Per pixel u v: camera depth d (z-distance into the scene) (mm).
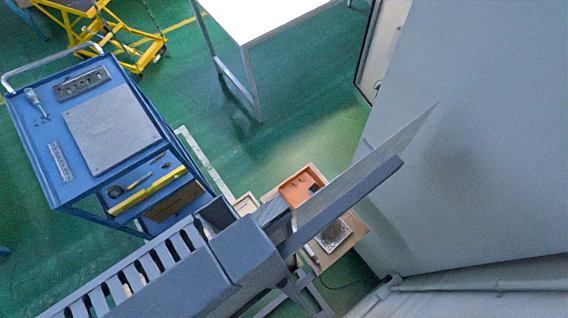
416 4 448
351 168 389
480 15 381
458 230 716
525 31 351
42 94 1259
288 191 1000
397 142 467
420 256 998
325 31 2707
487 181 542
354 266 1775
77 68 1318
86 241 1809
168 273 190
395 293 1205
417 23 467
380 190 956
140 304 181
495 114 447
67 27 2130
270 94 2357
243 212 1203
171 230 325
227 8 1612
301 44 2623
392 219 1013
